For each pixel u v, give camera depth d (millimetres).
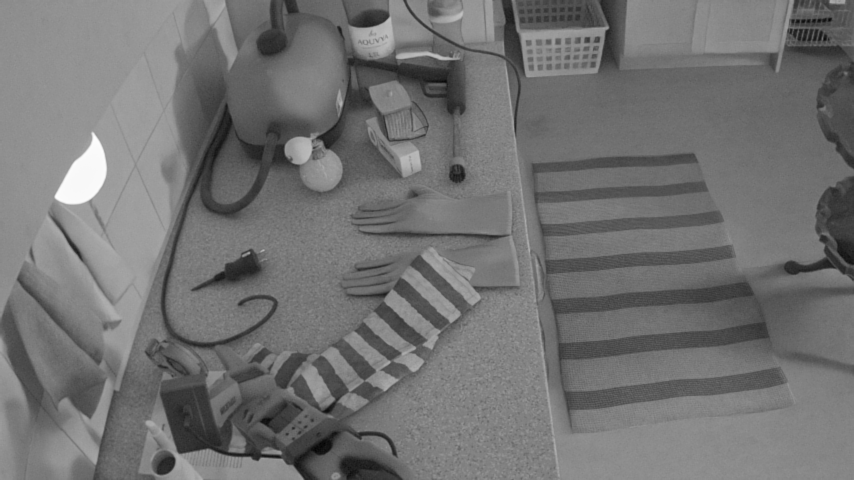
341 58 1256
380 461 540
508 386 857
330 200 1127
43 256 665
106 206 859
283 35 1130
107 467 727
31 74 258
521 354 895
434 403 837
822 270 2208
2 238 230
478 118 1303
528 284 989
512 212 1104
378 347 881
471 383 860
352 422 812
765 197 2490
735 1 2923
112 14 341
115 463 734
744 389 1857
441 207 1091
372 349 875
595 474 1681
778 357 1947
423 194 1111
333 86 1182
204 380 573
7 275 232
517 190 1145
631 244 2305
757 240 2320
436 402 838
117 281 741
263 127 1137
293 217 1095
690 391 1859
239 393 624
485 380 864
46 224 651
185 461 698
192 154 1192
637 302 2113
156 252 1014
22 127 251
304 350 894
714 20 2969
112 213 877
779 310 2083
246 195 1075
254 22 1427
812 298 2116
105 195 858
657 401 1837
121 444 757
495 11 3116
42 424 617
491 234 1056
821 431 1748
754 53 3179
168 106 1092
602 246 2298
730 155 2681
